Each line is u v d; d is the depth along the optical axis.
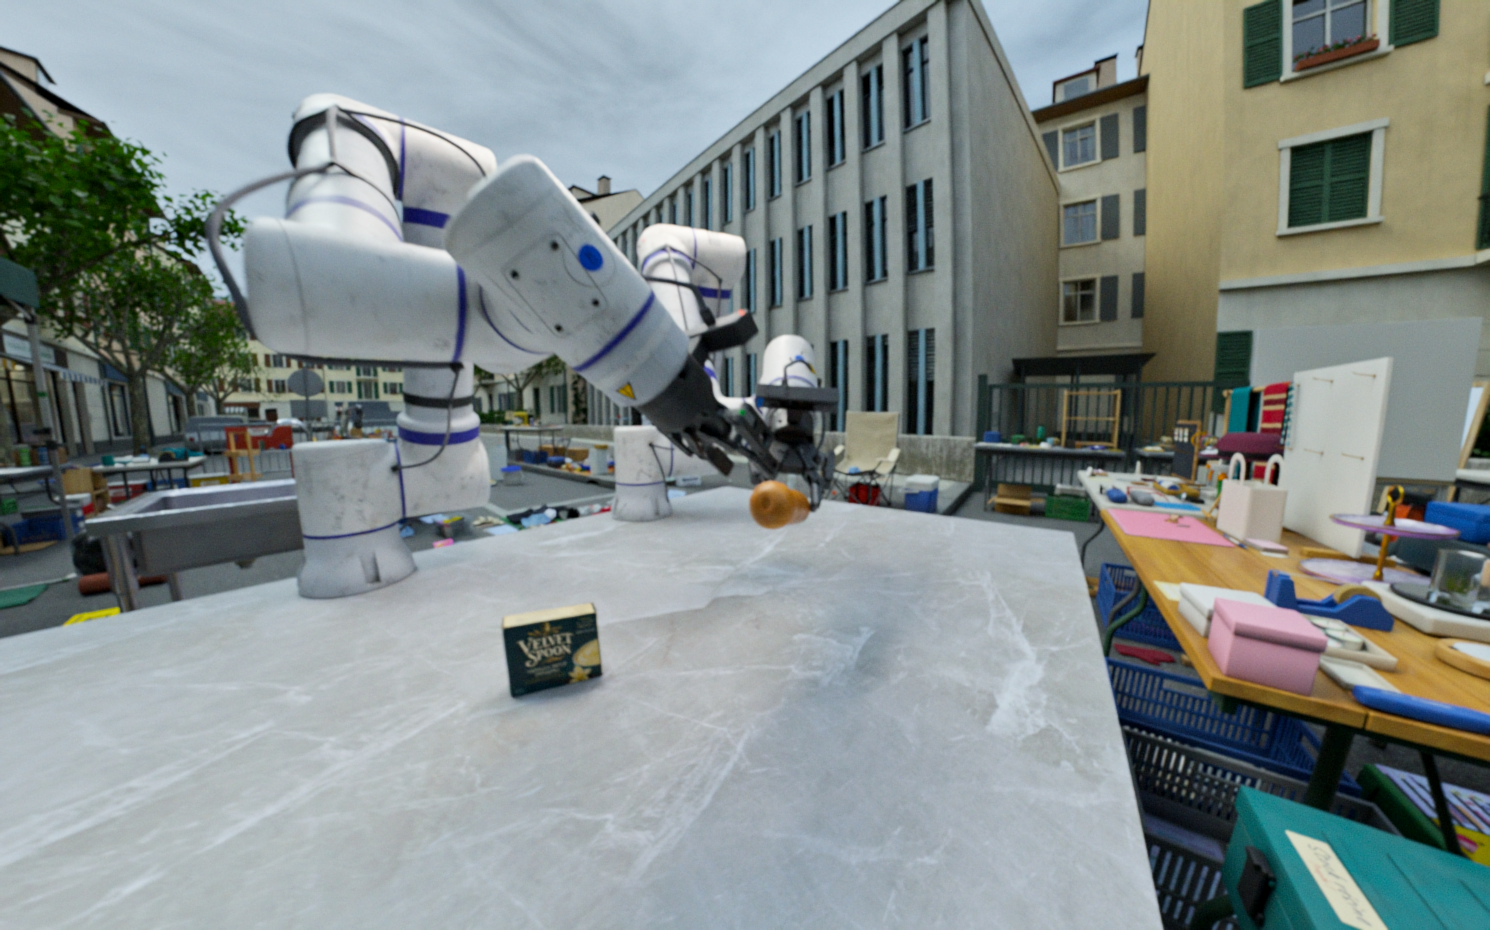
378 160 0.464
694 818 0.297
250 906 0.209
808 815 0.298
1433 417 1.730
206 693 0.392
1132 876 0.231
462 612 0.627
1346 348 1.913
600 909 0.229
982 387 5.246
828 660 0.519
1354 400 0.797
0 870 0.207
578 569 0.837
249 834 0.252
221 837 0.247
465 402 0.786
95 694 0.372
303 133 0.450
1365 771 0.730
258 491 1.543
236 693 0.397
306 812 0.274
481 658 0.504
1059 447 4.037
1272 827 0.360
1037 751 0.345
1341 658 0.451
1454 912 0.265
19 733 0.312
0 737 0.305
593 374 0.332
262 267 0.226
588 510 4.535
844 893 0.239
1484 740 0.312
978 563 0.845
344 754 0.333
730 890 0.243
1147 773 0.899
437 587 0.717
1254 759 0.796
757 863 0.261
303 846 0.249
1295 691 0.407
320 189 0.313
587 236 0.281
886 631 0.587
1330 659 0.447
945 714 0.406
